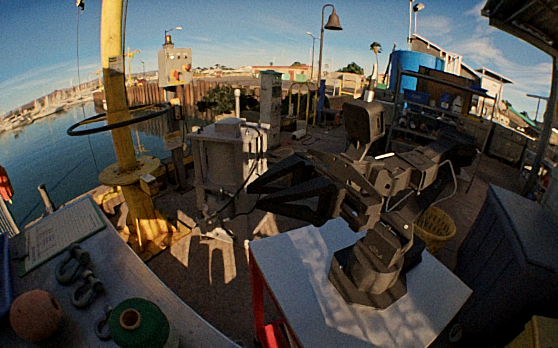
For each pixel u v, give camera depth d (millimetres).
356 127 243
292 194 209
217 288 1271
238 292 1258
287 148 3566
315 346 332
